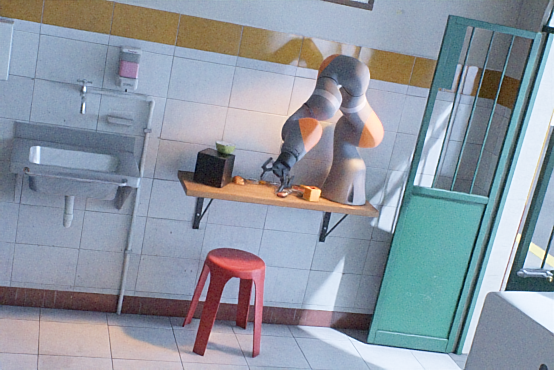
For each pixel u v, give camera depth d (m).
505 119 4.168
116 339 3.862
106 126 3.818
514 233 4.337
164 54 3.780
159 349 3.852
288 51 3.920
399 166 4.265
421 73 4.129
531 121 4.145
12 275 3.935
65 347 3.695
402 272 4.264
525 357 2.782
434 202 4.168
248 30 3.840
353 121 3.824
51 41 3.636
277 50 3.905
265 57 3.902
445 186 4.372
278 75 3.946
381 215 4.331
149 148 3.902
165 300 4.177
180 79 3.834
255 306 3.897
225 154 3.849
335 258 4.345
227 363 3.853
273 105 3.988
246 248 4.197
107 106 3.789
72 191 3.494
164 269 4.121
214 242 4.142
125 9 3.671
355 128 3.861
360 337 4.430
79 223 3.934
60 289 4.018
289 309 4.375
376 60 4.046
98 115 3.794
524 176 4.239
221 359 3.879
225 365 3.830
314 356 4.102
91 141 3.808
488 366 2.947
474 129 4.305
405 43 4.064
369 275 4.433
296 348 4.148
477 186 4.357
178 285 4.168
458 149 4.320
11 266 3.919
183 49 3.793
